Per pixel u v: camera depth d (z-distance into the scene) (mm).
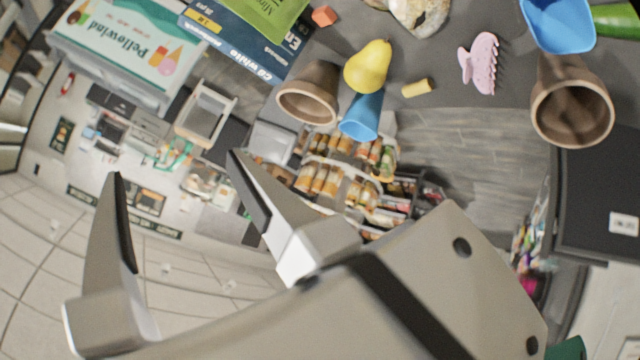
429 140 2111
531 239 1583
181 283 2561
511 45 167
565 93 140
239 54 253
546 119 162
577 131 131
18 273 596
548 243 685
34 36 732
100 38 857
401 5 188
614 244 312
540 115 162
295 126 1734
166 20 1139
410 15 195
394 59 309
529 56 160
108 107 2299
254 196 66
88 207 2694
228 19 226
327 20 263
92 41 821
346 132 424
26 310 456
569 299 612
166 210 3702
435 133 1941
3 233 639
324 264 51
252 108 3144
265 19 175
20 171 1587
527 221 2405
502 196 2374
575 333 389
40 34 823
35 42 812
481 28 175
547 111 160
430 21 193
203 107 3048
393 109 445
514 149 1469
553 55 111
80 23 691
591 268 491
